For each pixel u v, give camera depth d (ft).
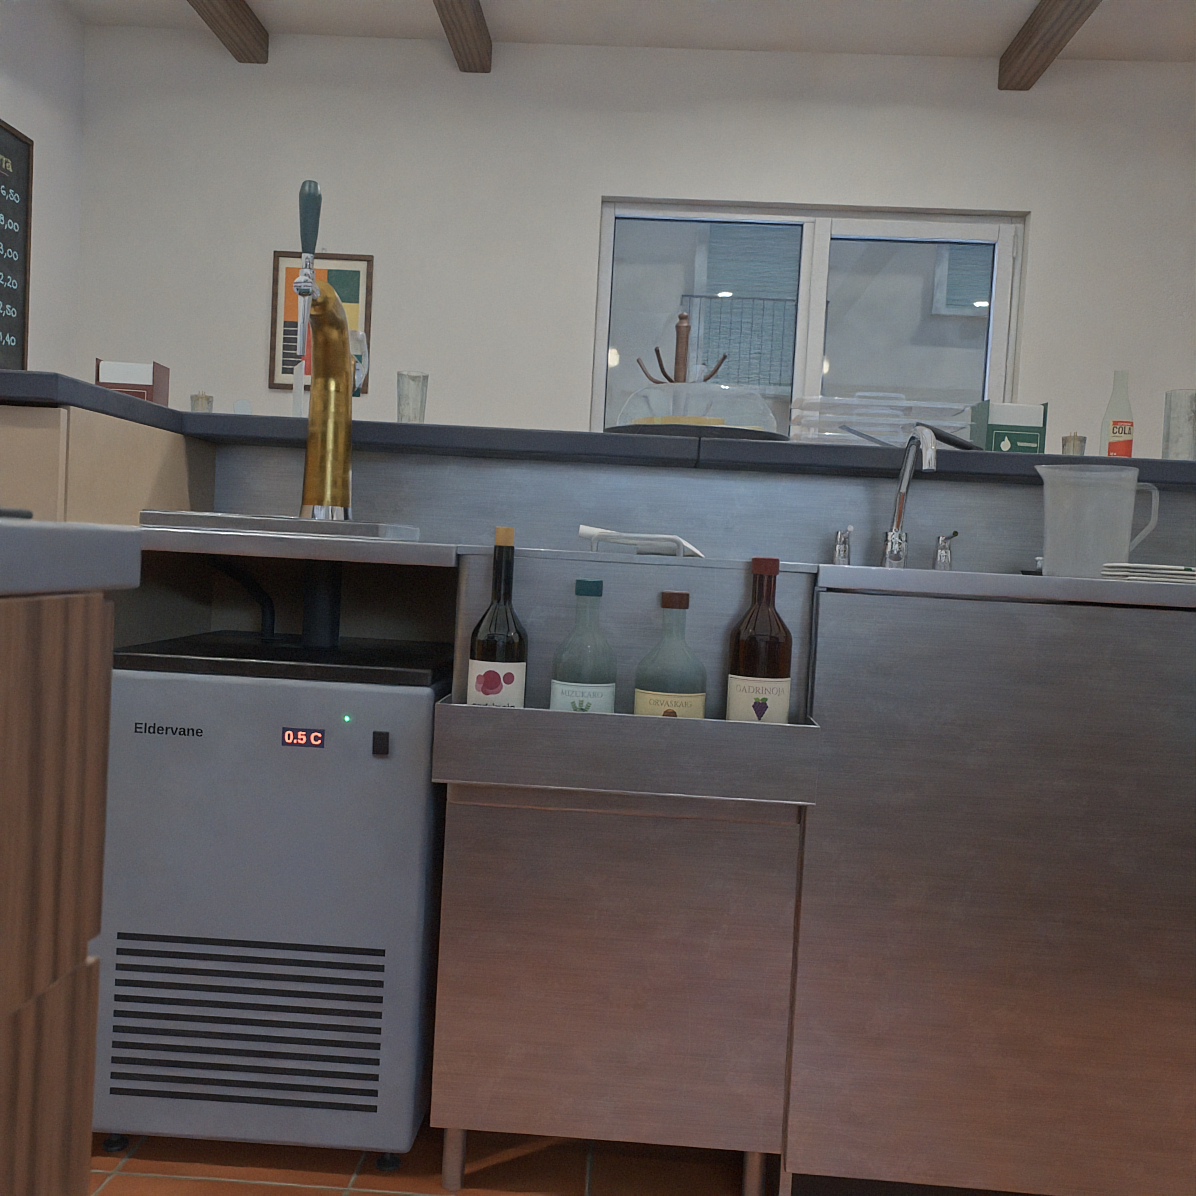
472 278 14.807
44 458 5.247
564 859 5.270
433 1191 5.423
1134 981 5.106
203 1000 5.470
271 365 14.914
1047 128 14.412
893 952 5.150
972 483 6.860
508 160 14.732
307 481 6.194
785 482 6.910
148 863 5.461
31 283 13.943
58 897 1.688
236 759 5.424
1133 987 5.107
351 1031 5.443
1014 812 5.103
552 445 6.449
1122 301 14.445
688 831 5.239
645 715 4.876
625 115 14.644
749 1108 5.271
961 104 14.449
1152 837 5.079
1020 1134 5.153
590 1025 5.292
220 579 7.130
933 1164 5.176
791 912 5.230
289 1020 5.457
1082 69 14.368
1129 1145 5.133
